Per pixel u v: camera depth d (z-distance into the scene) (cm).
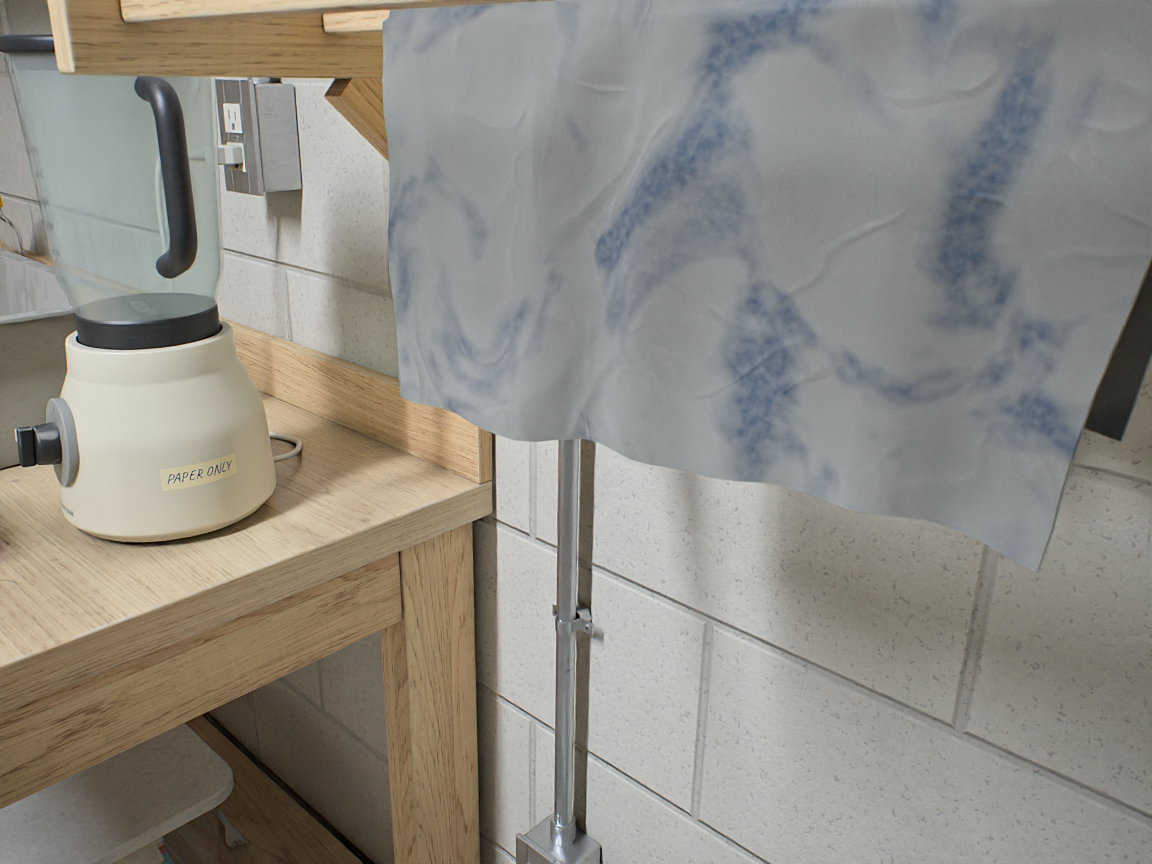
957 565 60.7
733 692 76.6
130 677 70.8
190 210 66.5
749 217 31.9
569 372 39.8
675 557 77.4
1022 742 60.5
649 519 78.4
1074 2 24.3
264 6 33.0
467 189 41.6
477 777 103.8
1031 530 28.1
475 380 43.3
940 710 64.0
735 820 79.9
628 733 86.7
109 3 40.1
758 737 75.9
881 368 29.7
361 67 49.6
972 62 26.3
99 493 74.6
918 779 66.5
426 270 44.6
